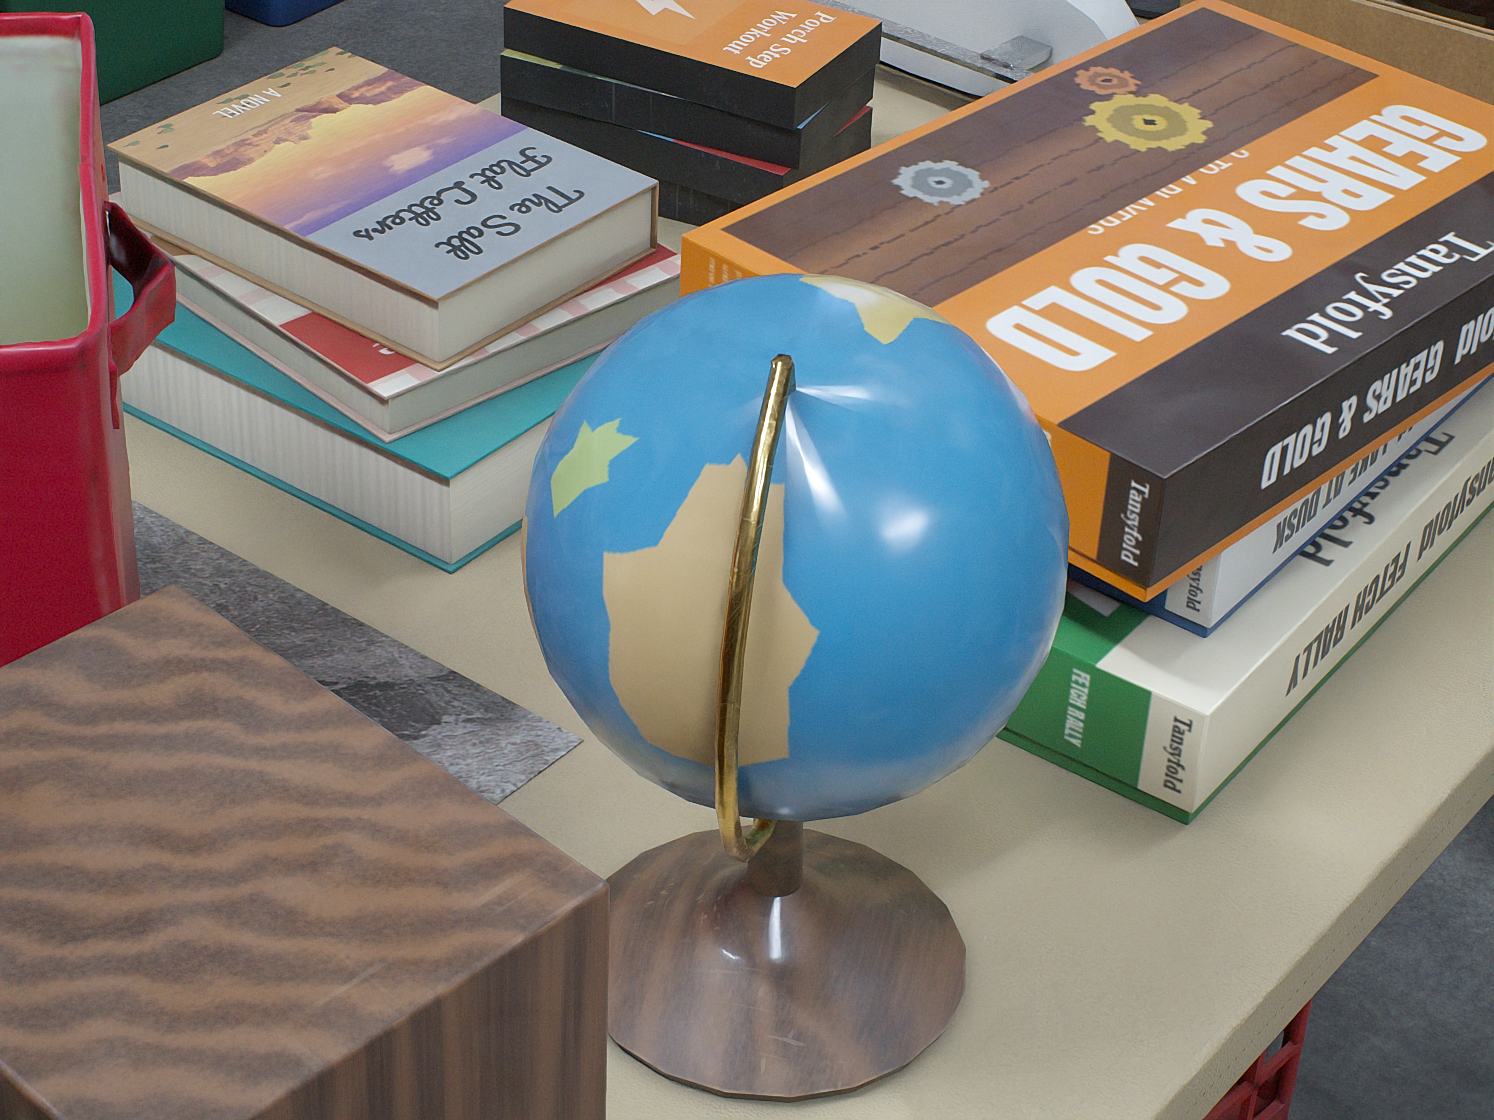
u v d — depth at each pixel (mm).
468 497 1336
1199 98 1395
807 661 931
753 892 1102
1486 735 1273
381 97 1482
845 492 930
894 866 1173
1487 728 1277
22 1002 733
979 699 965
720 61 1571
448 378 1346
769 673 933
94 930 756
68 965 745
